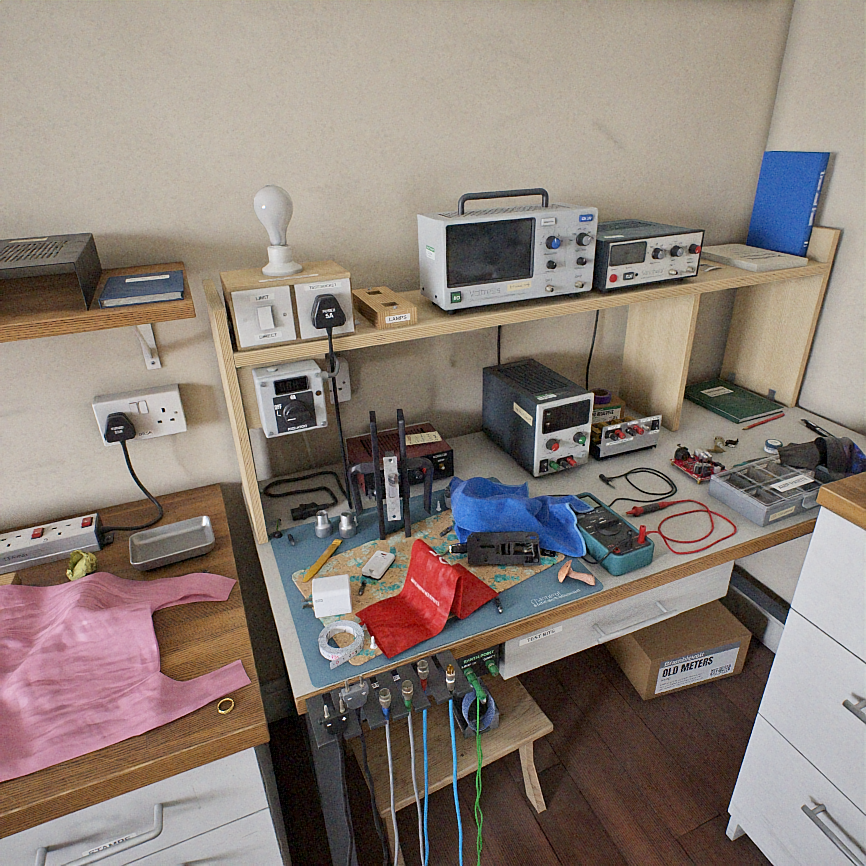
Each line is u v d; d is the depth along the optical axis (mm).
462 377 1422
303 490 1239
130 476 1214
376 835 1345
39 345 1058
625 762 1480
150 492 1243
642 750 1506
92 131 966
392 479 998
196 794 777
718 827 1339
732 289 1641
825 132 1353
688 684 1658
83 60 926
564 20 1180
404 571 1005
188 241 1083
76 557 1036
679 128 1376
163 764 728
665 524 1108
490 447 1389
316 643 875
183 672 838
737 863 1273
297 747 1543
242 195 1086
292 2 999
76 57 922
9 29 880
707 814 1364
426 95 1138
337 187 1143
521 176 1276
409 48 1094
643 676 1616
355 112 1103
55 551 1058
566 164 1305
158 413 1144
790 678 1052
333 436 1353
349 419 1352
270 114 1052
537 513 1129
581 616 975
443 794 1423
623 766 1471
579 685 1685
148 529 1143
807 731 1041
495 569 1003
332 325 951
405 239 1234
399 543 1073
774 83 1426
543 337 1465
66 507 1190
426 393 1401
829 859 1052
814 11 1323
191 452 1242
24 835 699
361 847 1324
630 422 1290
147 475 1226
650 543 1001
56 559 1065
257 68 1017
